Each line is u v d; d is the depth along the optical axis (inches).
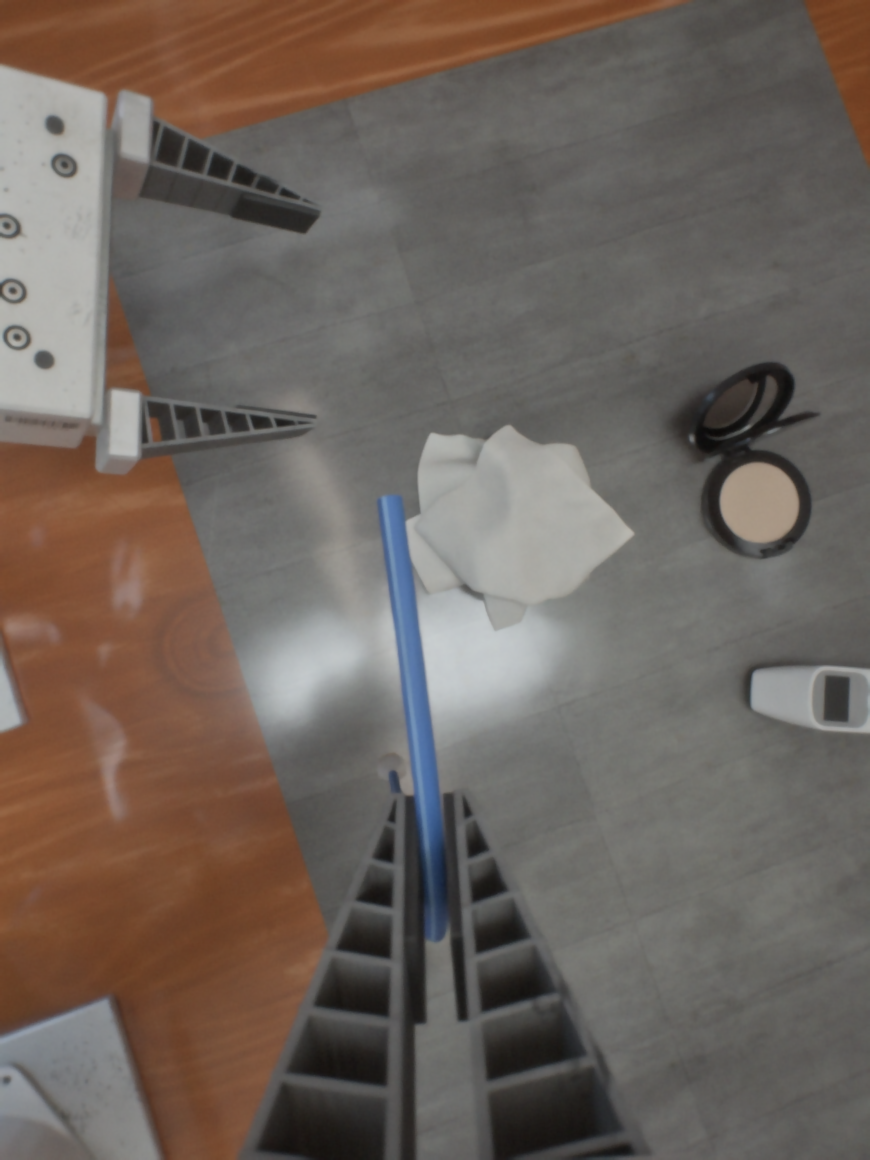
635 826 20.64
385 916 4.99
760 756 21.01
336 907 19.97
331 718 20.34
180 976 19.63
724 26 22.63
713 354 21.82
